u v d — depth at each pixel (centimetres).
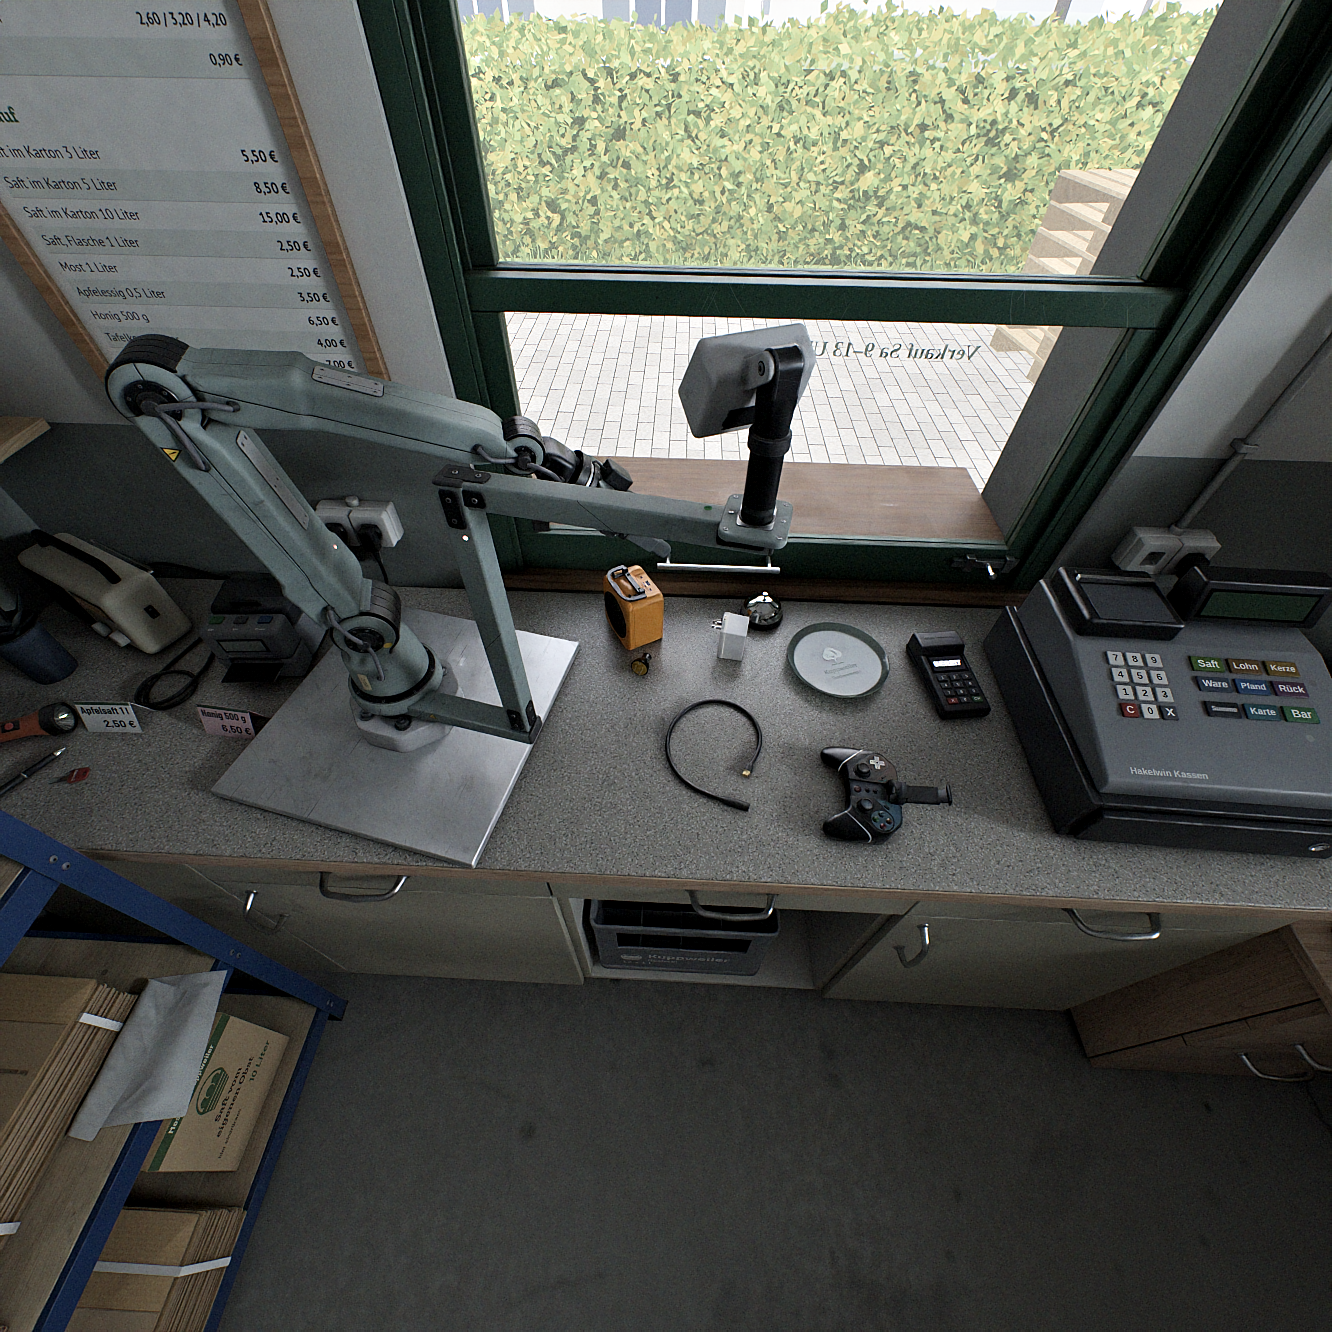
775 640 113.3
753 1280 121.1
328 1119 137.6
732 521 51.5
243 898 107.5
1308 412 89.4
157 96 67.7
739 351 43.6
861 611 118.7
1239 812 79.1
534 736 87.5
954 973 123.5
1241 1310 118.8
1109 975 119.3
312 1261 122.4
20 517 114.4
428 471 104.1
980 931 102.5
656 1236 125.2
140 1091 95.6
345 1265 122.0
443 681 98.0
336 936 123.9
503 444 66.5
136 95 67.7
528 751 95.4
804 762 95.7
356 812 87.5
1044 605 95.3
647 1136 136.0
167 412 55.2
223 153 71.3
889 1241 125.0
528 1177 131.2
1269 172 69.8
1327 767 79.3
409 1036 148.5
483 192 79.4
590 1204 128.4
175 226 77.2
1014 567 117.1
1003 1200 129.3
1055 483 102.8
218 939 107.3
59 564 103.5
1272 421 88.3
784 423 44.2
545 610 118.2
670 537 54.0
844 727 100.2
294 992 130.5
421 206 76.1
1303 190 70.7
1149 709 82.9
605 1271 121.7
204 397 55.3
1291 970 97.4
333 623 75.5
